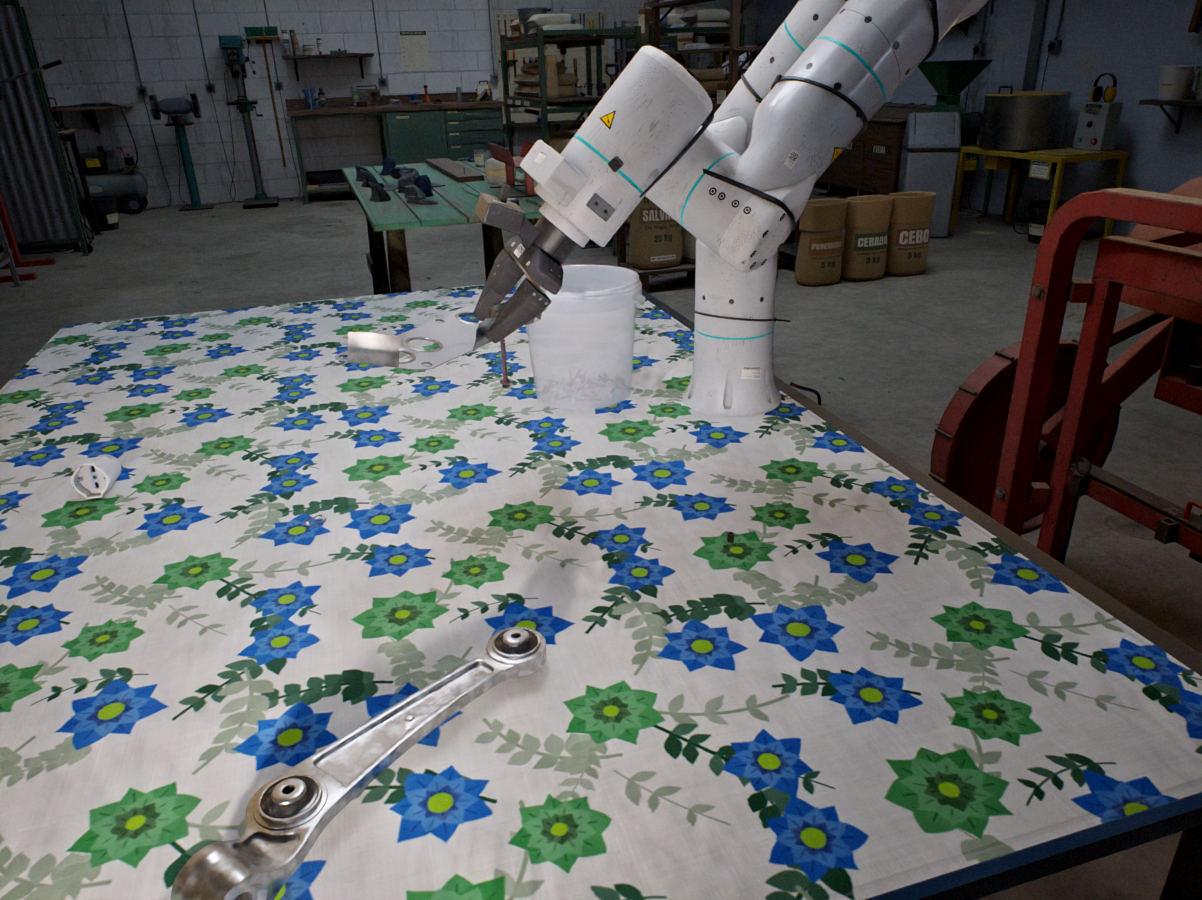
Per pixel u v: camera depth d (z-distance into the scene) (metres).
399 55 9.197
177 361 1.691
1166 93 5.366
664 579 0.927
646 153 0.886
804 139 0.913
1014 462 1.801
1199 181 1.843
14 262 6.263
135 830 0.638
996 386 2.066
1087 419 1.741
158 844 0.626
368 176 3.767
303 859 0.588
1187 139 5.522
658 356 1.631
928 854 0.599
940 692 0.750
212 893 0.537
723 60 10.028
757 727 0.717
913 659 0.792
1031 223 5.981
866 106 0.920
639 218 4.882
